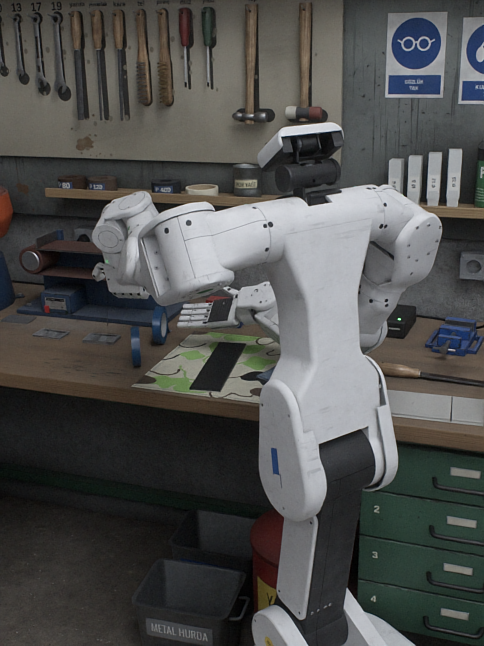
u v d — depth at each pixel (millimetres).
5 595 2646
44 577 2727
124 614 2547
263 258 1364
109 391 2003
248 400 1902
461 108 2164
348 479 1505
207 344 2238
